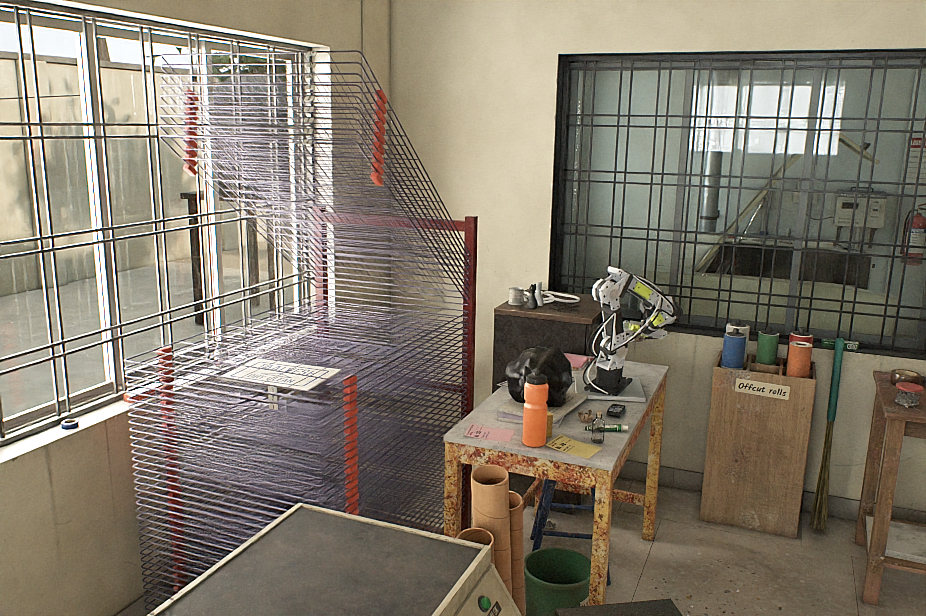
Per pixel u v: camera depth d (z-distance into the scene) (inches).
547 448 97.50
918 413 113.07
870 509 135.47
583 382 120.56
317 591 58.88
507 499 71.54
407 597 58.34
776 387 135.06
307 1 134.23
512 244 161.02
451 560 63.37
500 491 70.40
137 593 111.64
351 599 57.97
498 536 72.04
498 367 145.31
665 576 126.74
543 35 150.02
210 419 101.27
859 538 137.15
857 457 143.97
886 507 116.55
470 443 99.61
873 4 128.70
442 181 164.07
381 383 104.41
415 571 61.73
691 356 151.76
